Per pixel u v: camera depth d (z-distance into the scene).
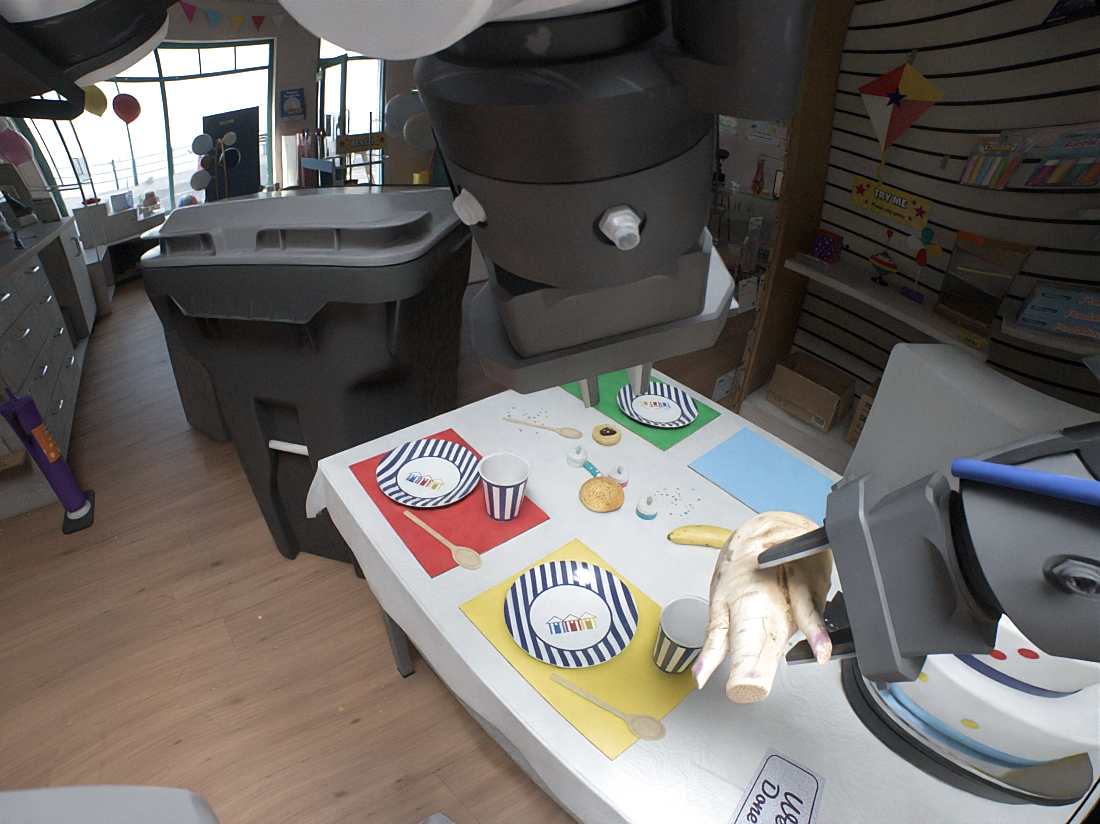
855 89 1.752
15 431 1.314
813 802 0.408
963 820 0.401
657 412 1.108
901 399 1.296
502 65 0.105
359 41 0.082
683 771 0.463
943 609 0.169
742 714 0.524
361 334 1.068
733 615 0.292
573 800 0.492
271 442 1.327
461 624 0.653
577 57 0.101
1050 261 1.420
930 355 1.225
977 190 1.518
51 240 2.220
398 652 1.217
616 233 0.134
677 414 1.105
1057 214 1.379
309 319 1.000
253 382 1.192
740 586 0.299
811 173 1.945
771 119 0.101
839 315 2.286
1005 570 0.139
